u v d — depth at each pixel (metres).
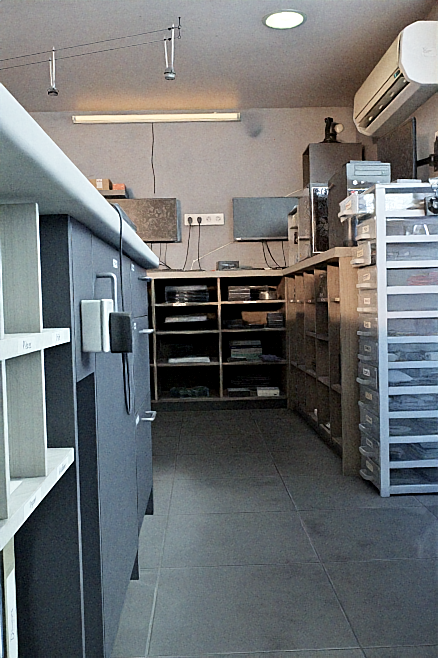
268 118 4.870
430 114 3.331
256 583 1.674
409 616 1.479
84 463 1.097
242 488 2.537
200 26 3.408
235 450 3.197
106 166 4.847
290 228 4.331
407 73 3.099
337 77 4.239
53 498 0.917
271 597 1.592
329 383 3.033
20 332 0.752
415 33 3.092
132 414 1.655
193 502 2.373
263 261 4.910
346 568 1.753
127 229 1.288
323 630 1.426
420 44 3.095
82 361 0.979
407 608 1.517
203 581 1.694
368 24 3.437
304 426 3.768
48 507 0.917
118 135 4.841
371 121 3.931
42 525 0.918
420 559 1.801
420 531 2.018
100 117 4.760
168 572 1.757
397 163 3.294
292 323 4.352
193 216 4.841
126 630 1.448
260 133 4.873
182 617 1.502
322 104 4.811
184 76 4.147
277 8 3.222
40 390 0.756
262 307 4.827
